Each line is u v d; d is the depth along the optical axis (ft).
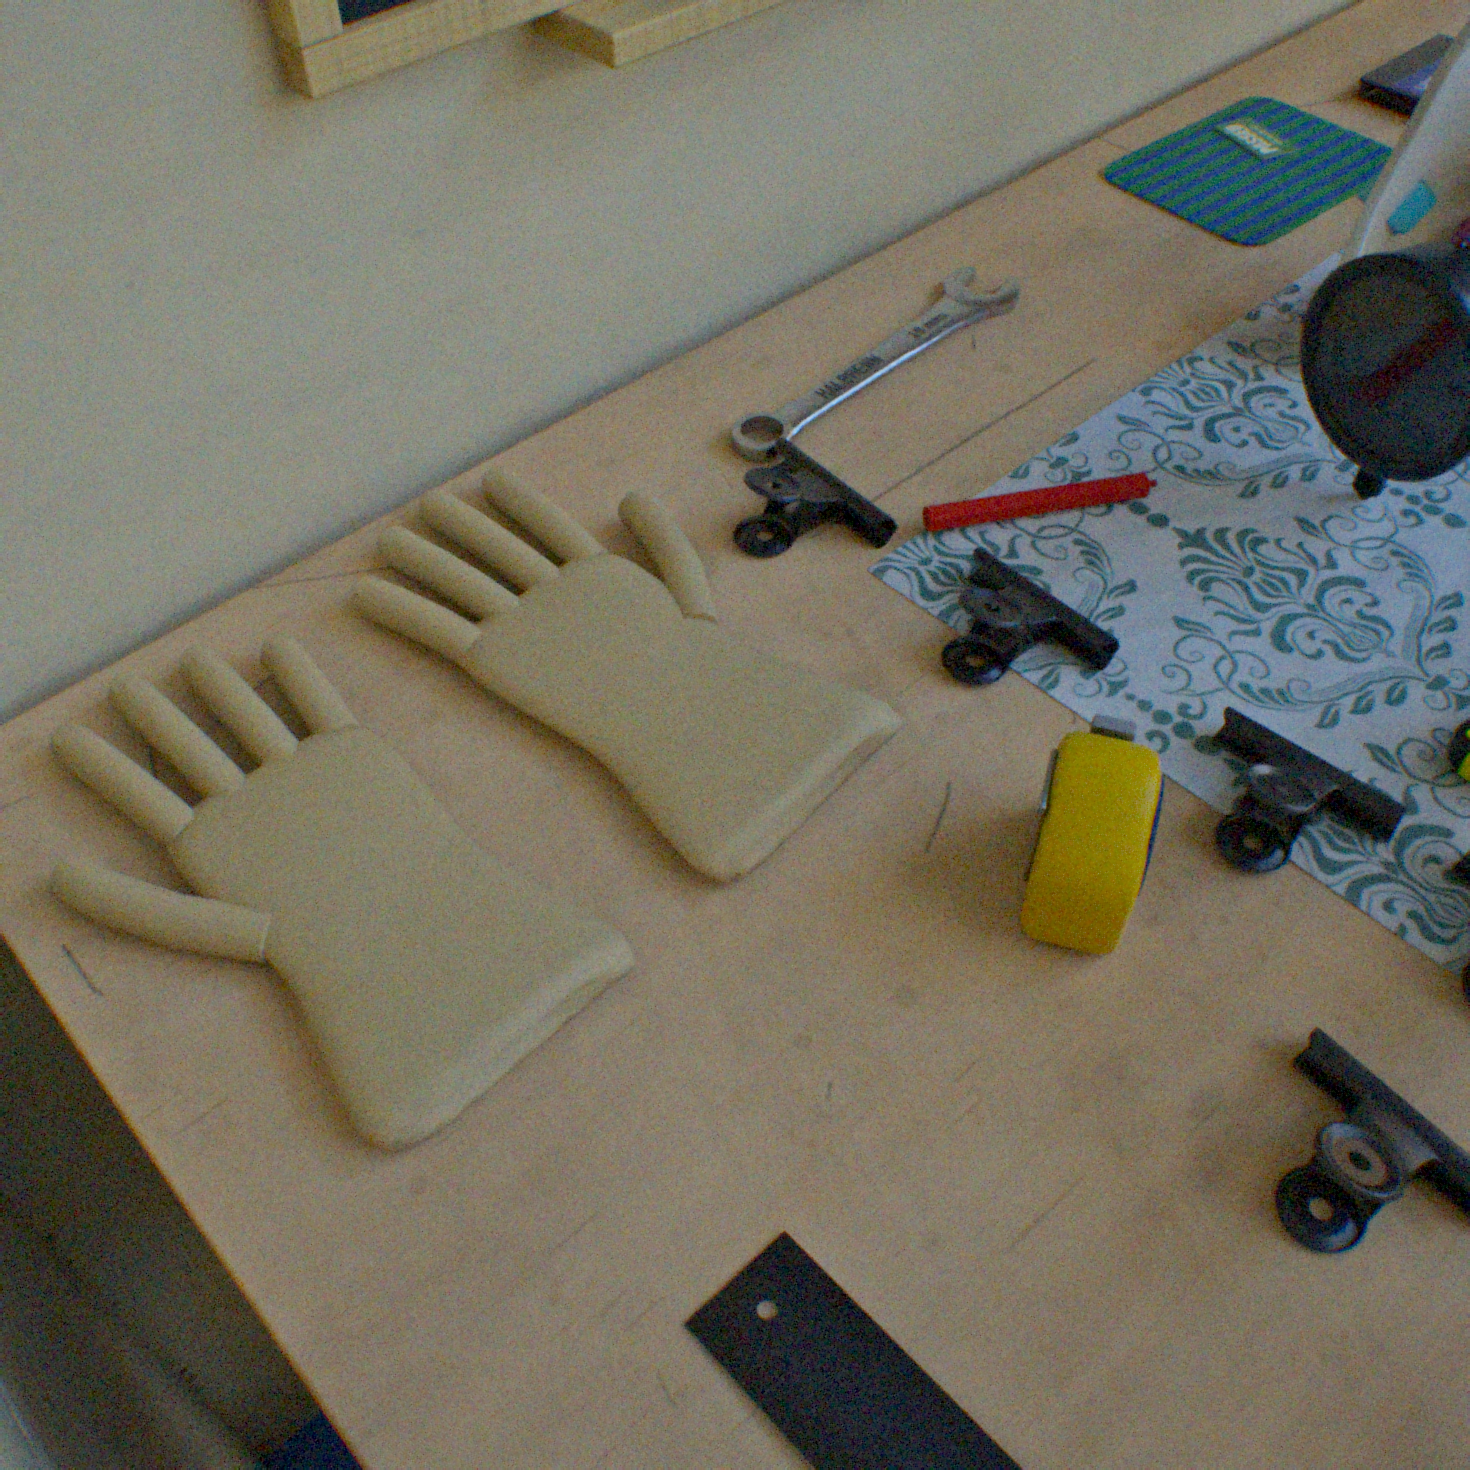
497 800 1.850
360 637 2.053
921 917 1.721
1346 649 2.006
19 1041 2.407
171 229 1.796
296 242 1.932
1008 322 2.567
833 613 2.071
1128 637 2.027
